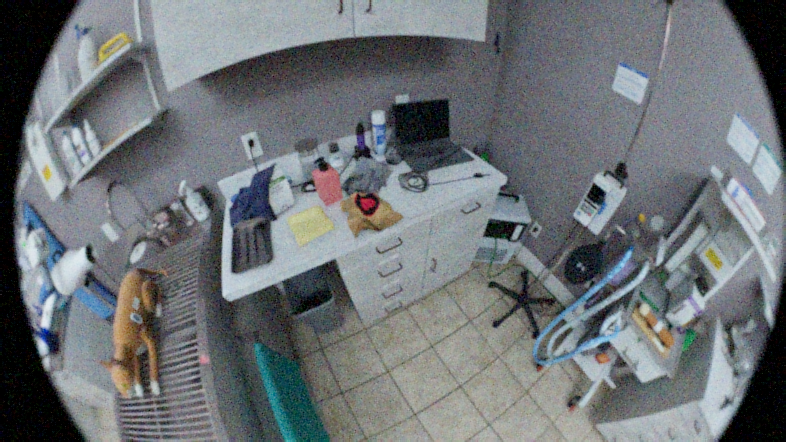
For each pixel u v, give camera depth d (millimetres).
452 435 851
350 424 900
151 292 420
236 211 796
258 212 709
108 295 531
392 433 872
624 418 464
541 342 1204
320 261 683
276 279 626
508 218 1280
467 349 1230
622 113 676
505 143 1454
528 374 1063
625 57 524
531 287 1516
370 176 922
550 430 762
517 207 1331
